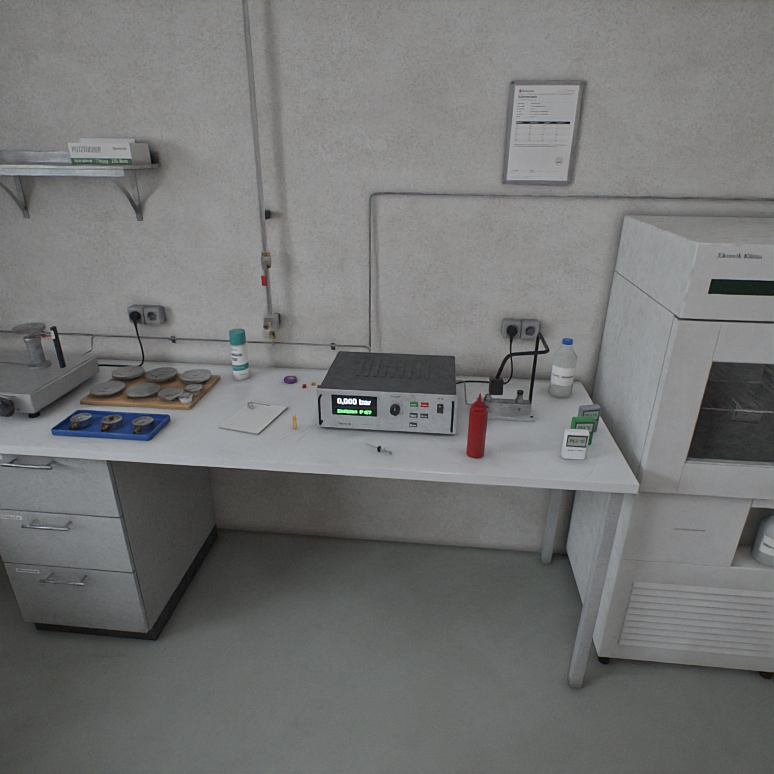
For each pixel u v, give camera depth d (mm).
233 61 1876
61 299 2305
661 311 1564
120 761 1691
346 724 1805
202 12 1826
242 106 1930
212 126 1967
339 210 2041
